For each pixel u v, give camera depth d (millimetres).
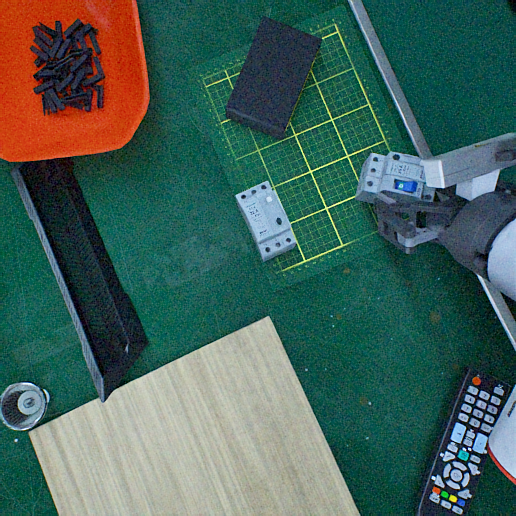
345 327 613
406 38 651
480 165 453
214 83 643
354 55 646
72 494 577
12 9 629
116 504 576
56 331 614
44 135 620
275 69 612
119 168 634
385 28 652
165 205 629
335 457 598
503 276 419
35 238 625
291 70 612
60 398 606
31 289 619
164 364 609
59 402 605
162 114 641
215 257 622
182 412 586
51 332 613
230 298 617
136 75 597
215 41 651
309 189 629
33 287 619
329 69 644
